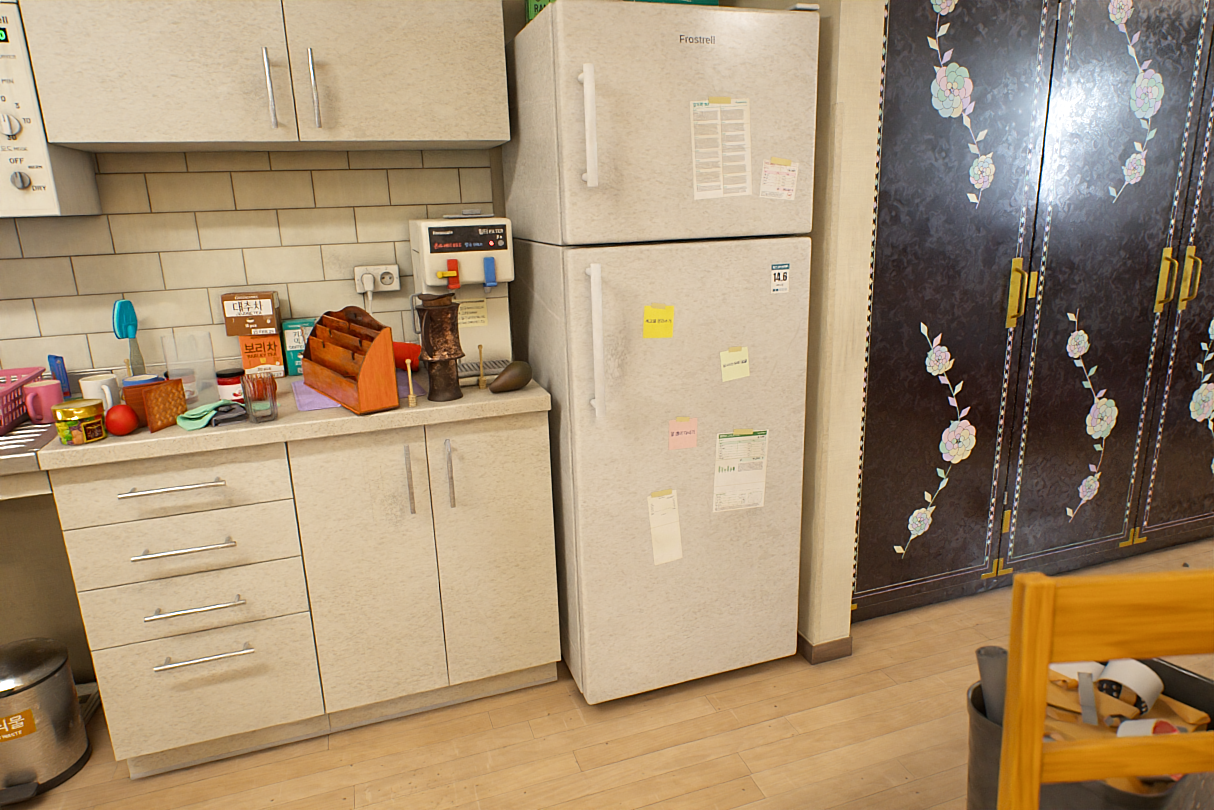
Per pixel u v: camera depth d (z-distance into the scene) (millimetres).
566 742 1878
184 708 1738
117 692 1681
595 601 1877
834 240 1860
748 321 1836
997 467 2335
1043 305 2243
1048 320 2263
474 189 2218
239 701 1776
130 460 1582
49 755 1764
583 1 1541
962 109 1993
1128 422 2481
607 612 1896
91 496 1574
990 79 2000
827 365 1939
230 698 1768
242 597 1723
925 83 1938
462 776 1777
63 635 2142
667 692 2056
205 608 1660
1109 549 2599
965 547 2369
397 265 2163
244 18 1671
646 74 1616
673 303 1760
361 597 1815
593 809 1668
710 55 1652
